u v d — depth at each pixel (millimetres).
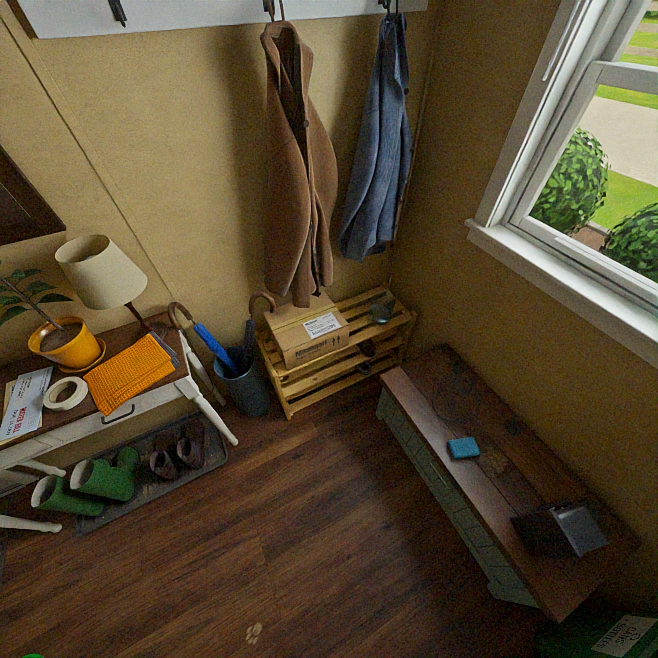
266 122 881
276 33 699
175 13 642
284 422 1680
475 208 1034
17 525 1185
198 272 1123
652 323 726
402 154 1009
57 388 930
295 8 724
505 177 886
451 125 999
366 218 1106
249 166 945
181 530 1359
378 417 1666
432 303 1452
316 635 1131
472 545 1189
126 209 868
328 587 1220
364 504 1409
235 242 1108
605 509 985
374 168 982
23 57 601
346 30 816
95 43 631
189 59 714
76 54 630
